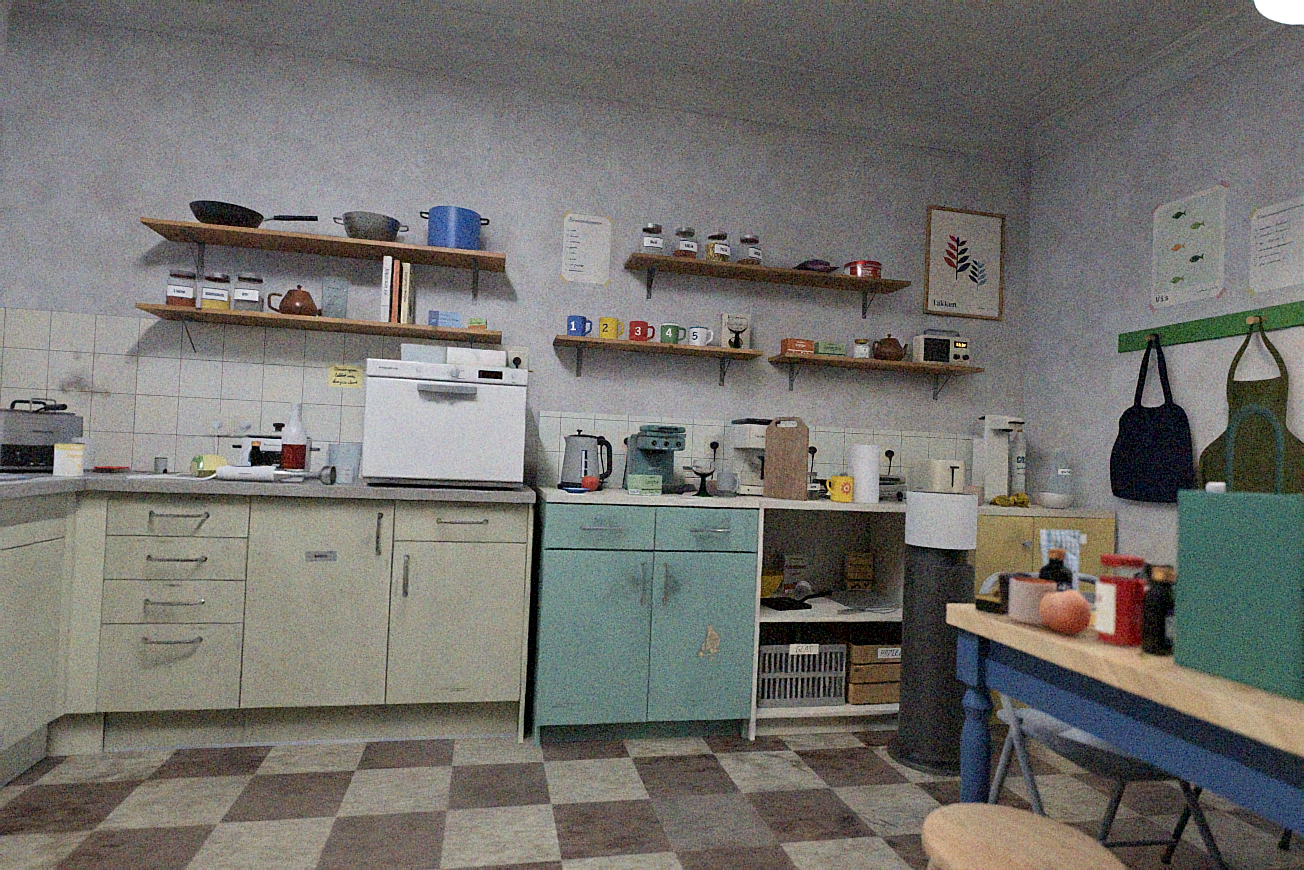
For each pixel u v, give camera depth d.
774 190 3.386
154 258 2.835
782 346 3.291
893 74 3.104
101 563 2.320
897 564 3.197
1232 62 2.688
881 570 3.323
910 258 3.534
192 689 2.372
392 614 2.506
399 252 2.872
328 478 2.470
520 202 3.137
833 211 3.449
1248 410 1.173
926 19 2.714
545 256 3.158
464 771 2.346
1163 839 1.689
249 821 1.981
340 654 2.469
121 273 2.810
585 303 3.194
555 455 3.153
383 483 2.745
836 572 3.411
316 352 2.950
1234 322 2.620
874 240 3.493
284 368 2.924
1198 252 2.783
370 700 2.489
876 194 3.498
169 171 2.848
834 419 3.442
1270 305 2.516
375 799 2.135
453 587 2.550
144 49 2.833
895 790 2.346
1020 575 1.480
